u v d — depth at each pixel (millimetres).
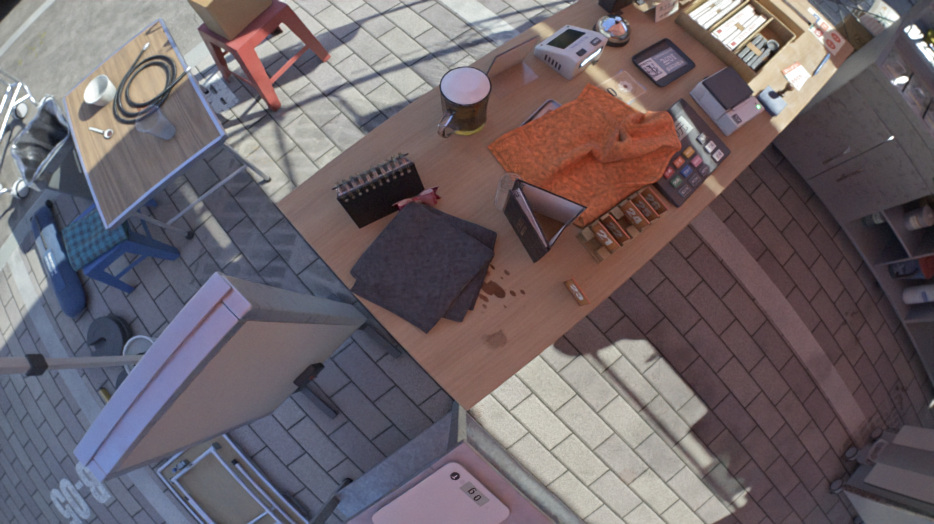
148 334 1773
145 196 1295
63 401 1721
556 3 1987
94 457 599
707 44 968
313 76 1929
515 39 977
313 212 921
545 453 1718
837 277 1810
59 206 1855
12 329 1765
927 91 1013
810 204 1857
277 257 1819
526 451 1719
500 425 1734
